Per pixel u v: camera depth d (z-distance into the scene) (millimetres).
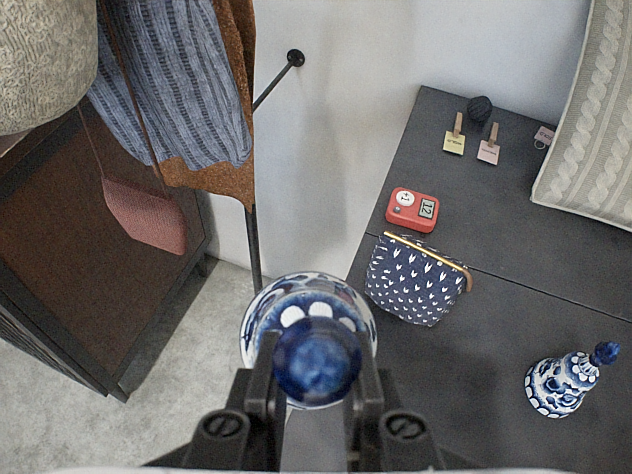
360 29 809
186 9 334
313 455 412
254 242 1037
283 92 998
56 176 753
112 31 347
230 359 1490
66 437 1281
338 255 1418
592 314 526
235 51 465
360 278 546
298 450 415
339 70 898
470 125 762
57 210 782
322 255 1453
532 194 648
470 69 785
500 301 534
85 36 244
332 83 929
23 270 742
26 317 784
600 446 419
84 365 1014
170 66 374
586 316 524
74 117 743
